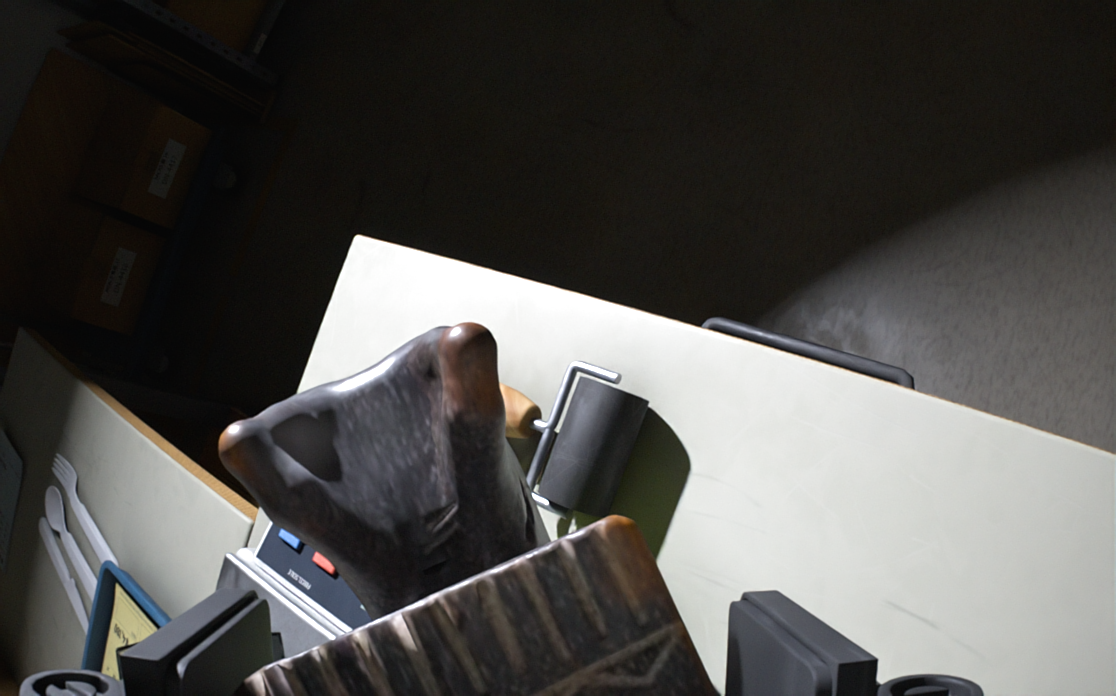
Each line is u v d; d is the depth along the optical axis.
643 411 0.397
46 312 2.133
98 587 0.611
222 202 2.174
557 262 1.518
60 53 1.921
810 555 0.355
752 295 1.304
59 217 1.995
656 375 0.417
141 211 1.893
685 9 1.500
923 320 1.150
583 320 0.447
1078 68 1.075
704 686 0.091
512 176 1.624
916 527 0.333
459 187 1.693
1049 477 0.306
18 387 0.848
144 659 0.076
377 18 2.002
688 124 1.439
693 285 1.364
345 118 1.959
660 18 1.526
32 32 1.826
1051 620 0.291
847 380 0.365
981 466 0.324
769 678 0.098
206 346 2.052
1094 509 0.292
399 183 1.793
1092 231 1.030
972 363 1.097
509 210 1.607
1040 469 0.309
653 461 0.407
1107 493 0.290
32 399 0.814
